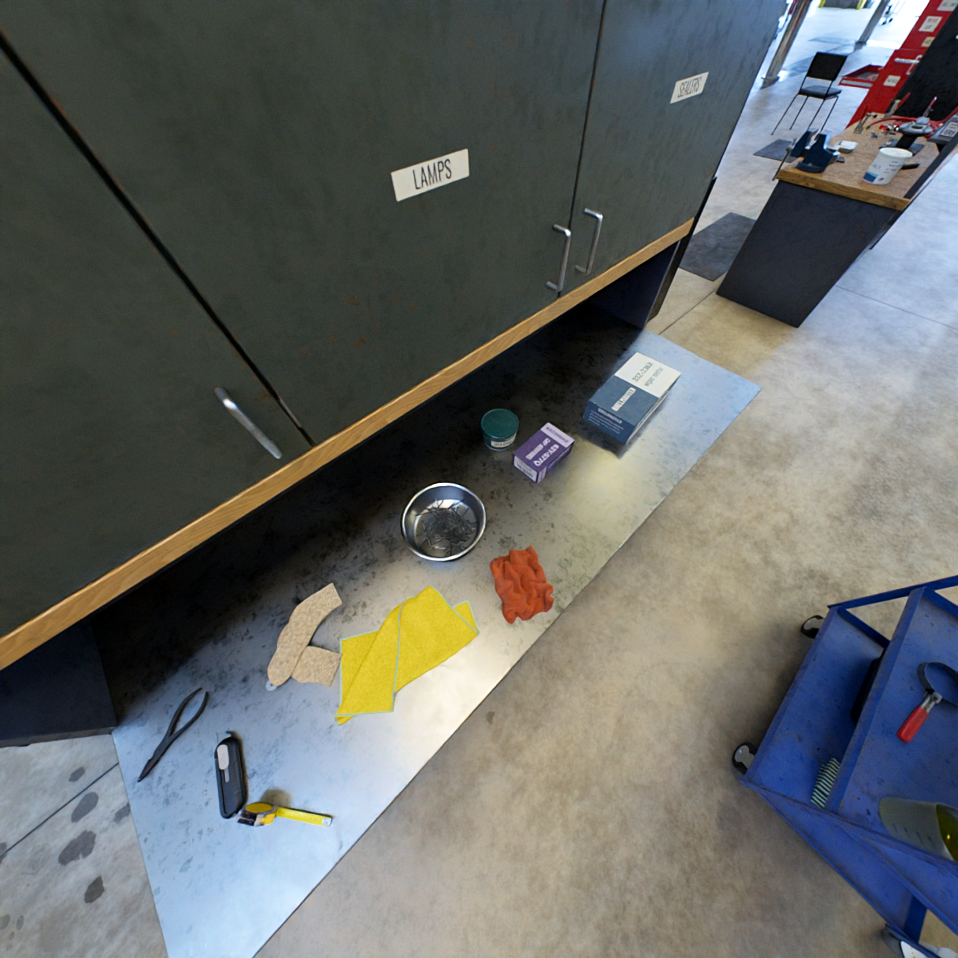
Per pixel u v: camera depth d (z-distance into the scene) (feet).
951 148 5.905
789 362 8.234
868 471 6.541
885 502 6.181
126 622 2.630
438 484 2.987
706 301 9.658
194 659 2.486
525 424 3.642
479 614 2.621
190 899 1.858
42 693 2.033
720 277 10.322
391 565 2.839
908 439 6.936
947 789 2.867
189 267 1.094
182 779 2.127
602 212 2.347
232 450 1.572
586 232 2.361
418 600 2.646
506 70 1.377
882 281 10.066
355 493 3.217
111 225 0.935
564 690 4.712
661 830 3.959
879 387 7.737
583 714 4.563
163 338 1.158
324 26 0.977
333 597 2.686
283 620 2.620
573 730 4.472
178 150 0.935
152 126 0.882
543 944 3.524
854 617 4.488
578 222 2.241
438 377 2.224
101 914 3.681
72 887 3.790
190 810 2.050
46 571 1.351
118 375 1.137
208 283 1.150
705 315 9.303
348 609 2.656
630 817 4.022
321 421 1.812
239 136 0.995
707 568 5.588
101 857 3.912
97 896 3.751
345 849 1.951
